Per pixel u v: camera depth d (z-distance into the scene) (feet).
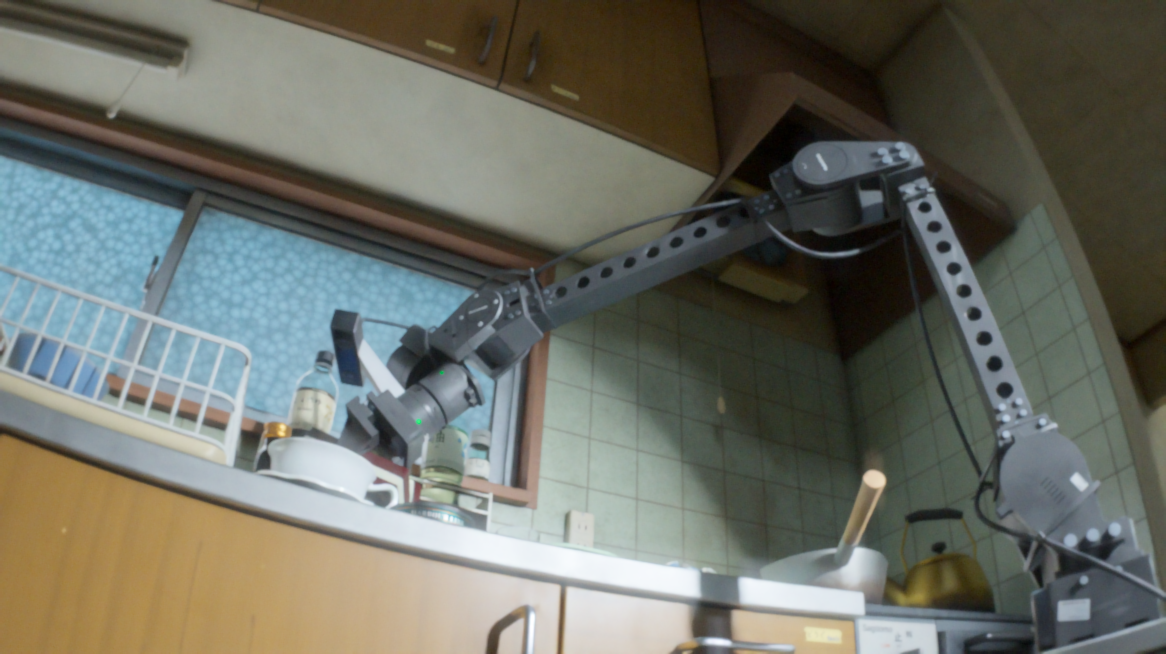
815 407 5.619
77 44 3.426
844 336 6.086
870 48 6.372
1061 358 4.004
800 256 6.051
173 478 1.692
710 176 4.521
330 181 4.667
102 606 1.470
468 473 4.056
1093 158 7.071
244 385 2.133
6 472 1.486
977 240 4.897
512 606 1.980
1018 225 4.584
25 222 3.814
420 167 4.546
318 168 4.554
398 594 1.857
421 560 1.933
